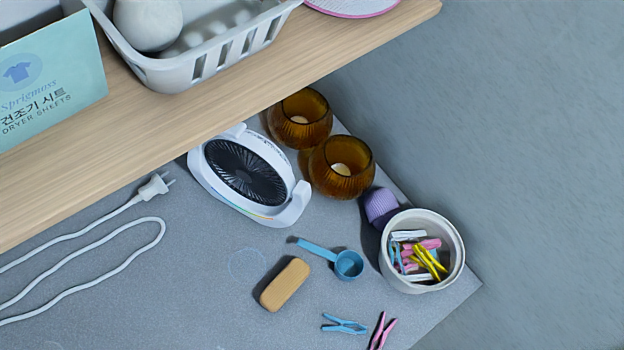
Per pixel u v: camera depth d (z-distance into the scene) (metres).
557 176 0.716
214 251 0.915
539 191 0.755
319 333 0.880
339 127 1.068
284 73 0.603
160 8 0.534
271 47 0.616
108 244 0.893
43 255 0.868
